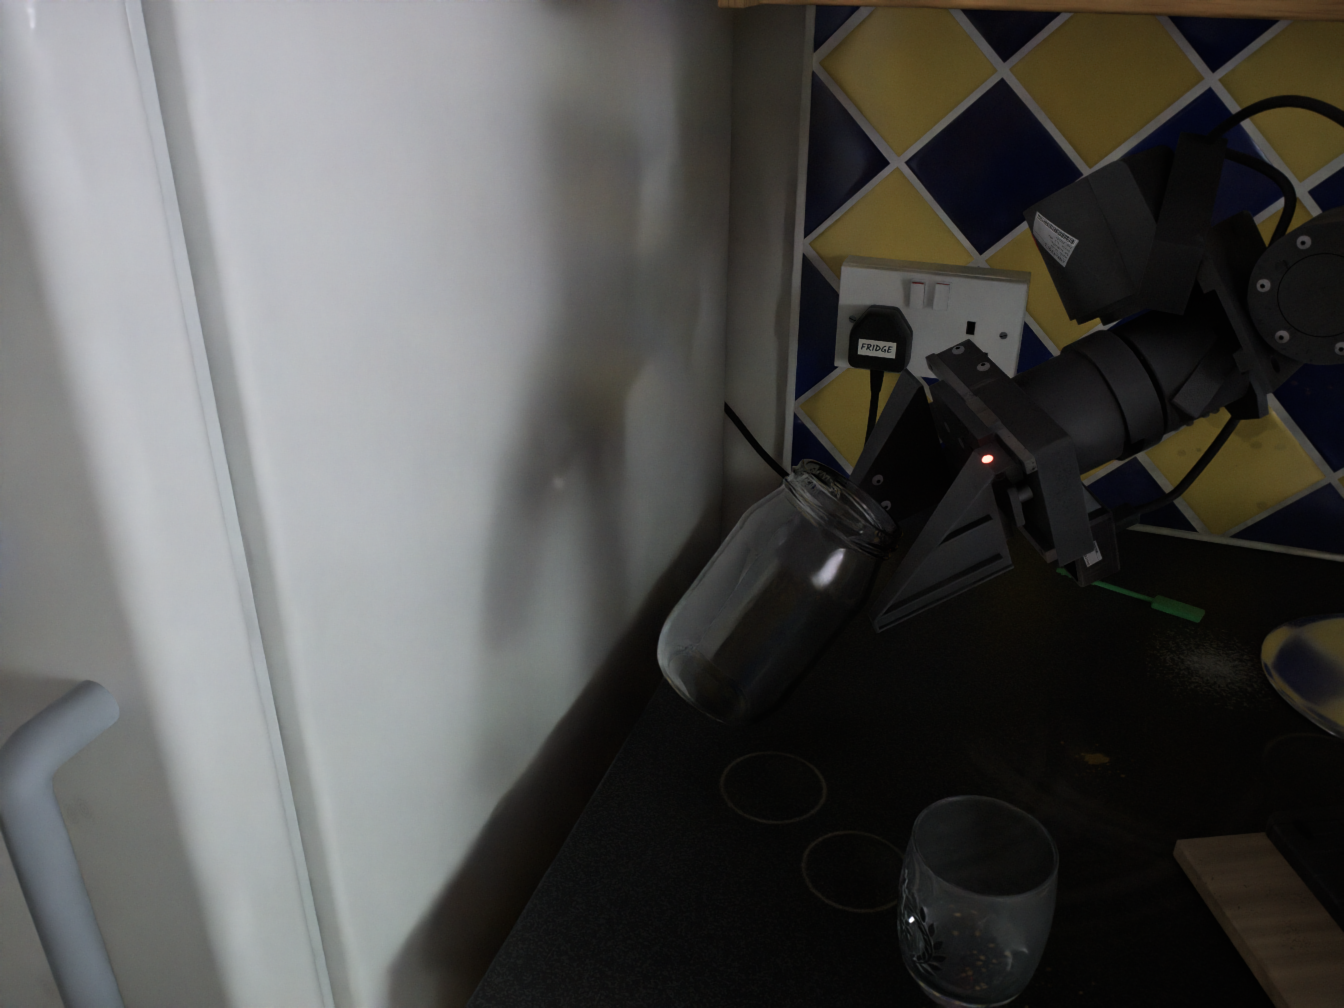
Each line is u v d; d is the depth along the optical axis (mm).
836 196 921
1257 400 518
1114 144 835
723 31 842
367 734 511
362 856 523
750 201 954
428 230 495
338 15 413
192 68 351
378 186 454
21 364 342
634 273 743
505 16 530
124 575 370
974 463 493
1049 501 495
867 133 892
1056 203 515
